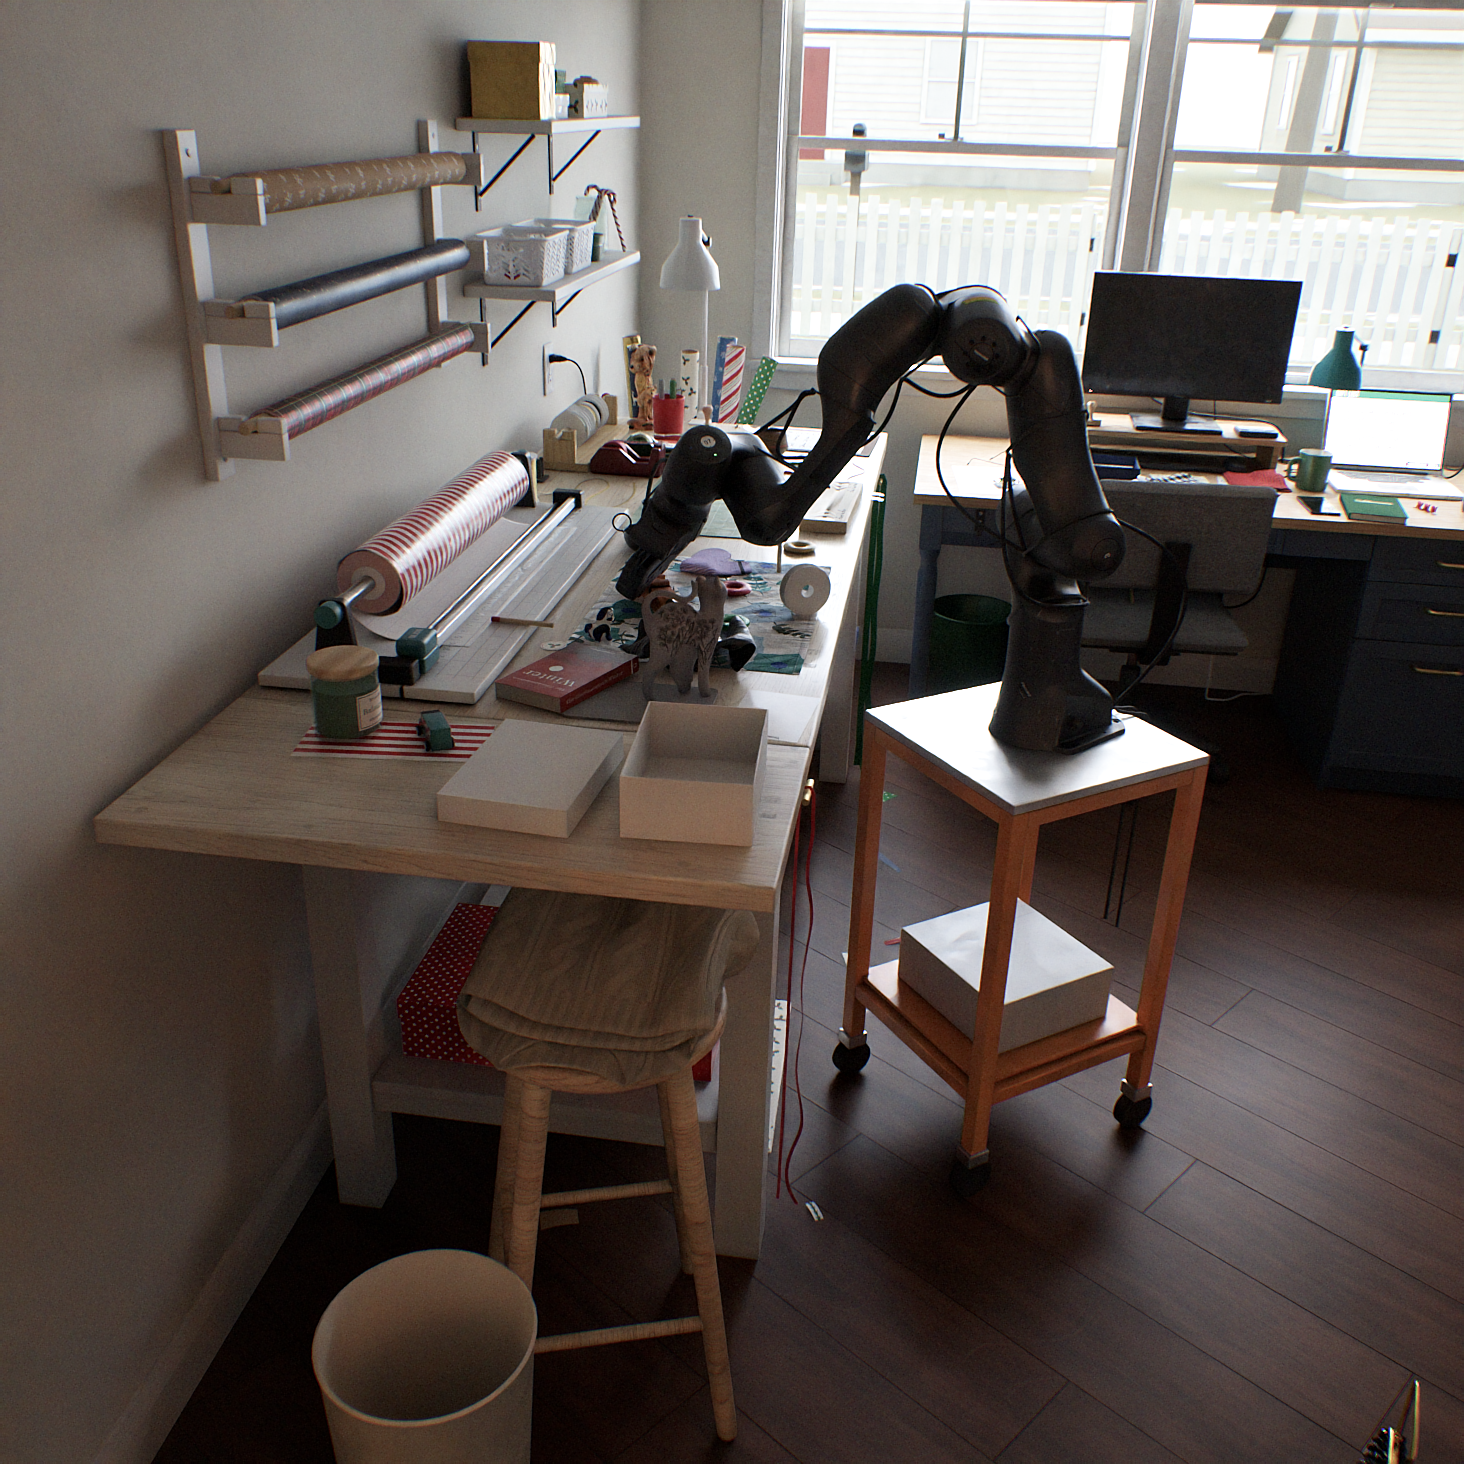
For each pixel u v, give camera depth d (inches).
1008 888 81.84
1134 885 128.34
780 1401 76.72
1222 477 148.65
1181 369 151.11
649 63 154.03
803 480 79.60
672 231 160.77
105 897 64.56
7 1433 60.67
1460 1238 89.23
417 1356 69.16
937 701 92.95
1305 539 136.37
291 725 70.39
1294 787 147.76
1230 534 130.85
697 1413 75.88
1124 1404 77.16
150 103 62.57
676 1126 67.89
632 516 105.90
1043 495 79.98
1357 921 123.73
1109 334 150.79
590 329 142.75
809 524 103.72
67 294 57.90
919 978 96.40
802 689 76.43
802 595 86.45
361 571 77.33
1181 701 168.17
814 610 87.17
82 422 59.67
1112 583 134.29
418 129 93.40
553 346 129.91
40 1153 61.28
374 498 91.51
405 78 90.51
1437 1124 99.22
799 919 121.49
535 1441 74.03
